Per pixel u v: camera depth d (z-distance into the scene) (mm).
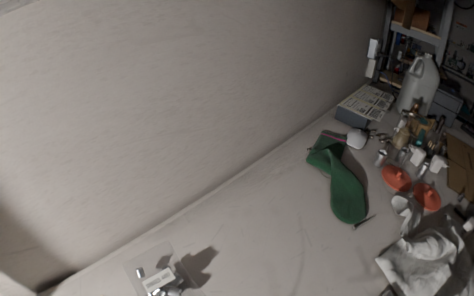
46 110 178
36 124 174
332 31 549
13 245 179
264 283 297
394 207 396
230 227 387
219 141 423
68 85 188
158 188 362
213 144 414
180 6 240
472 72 2104
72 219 254
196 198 454
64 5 142
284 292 283
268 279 303
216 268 320
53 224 230
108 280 279
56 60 165
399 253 300
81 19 164
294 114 597
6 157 153
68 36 163
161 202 382
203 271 314
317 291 278
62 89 184
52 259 241
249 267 321
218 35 305
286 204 429
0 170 149
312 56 528
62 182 225
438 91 683
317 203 427
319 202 429
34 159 184
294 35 434
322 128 663
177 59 278
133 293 269
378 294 253
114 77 227
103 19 182
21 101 150
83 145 232
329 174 485
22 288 197
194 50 290
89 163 248
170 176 371
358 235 355
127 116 264
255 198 443
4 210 162
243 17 319
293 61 476
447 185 424
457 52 2397
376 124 693
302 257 332
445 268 212
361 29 719
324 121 699
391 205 404
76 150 227
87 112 220
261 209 420
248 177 493
